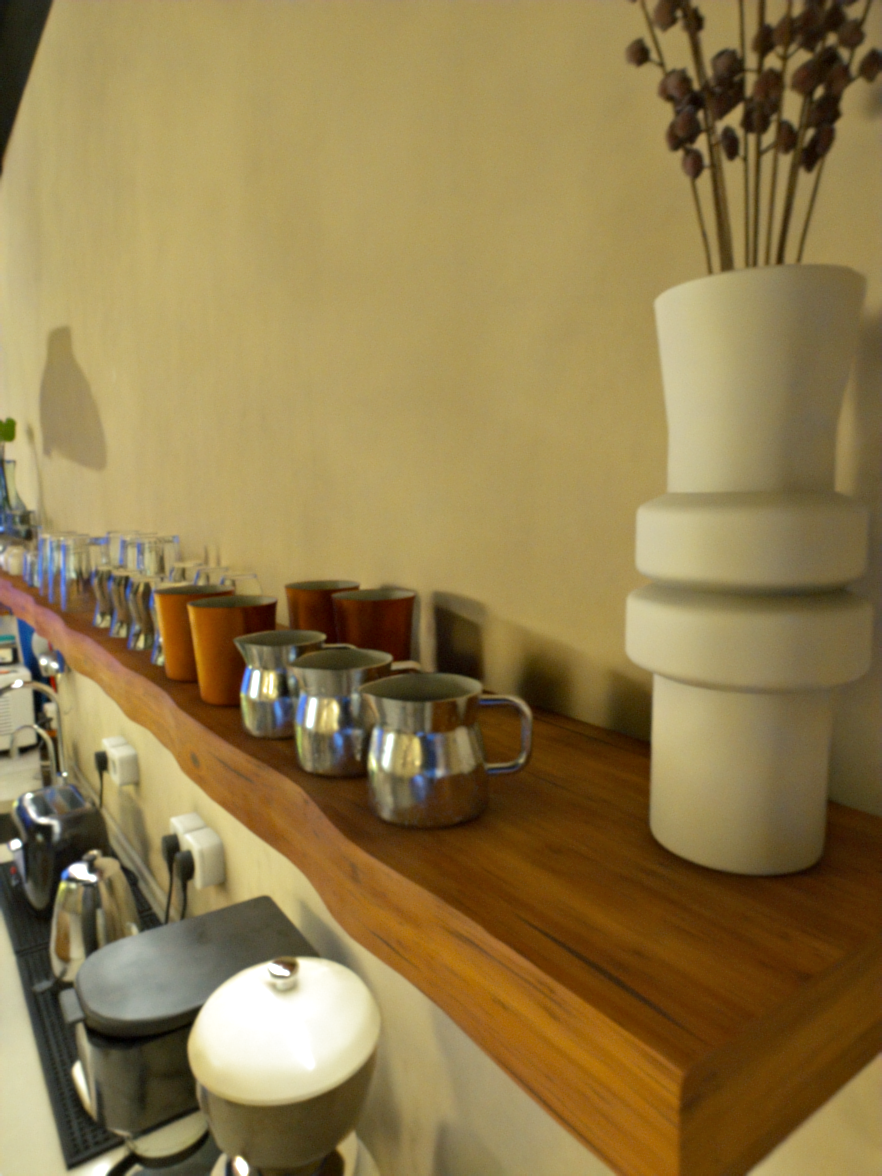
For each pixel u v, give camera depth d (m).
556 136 0.542
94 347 1.748
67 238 1.876
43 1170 1.024
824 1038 0.281
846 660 0.316
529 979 0.281
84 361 1.846
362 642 0.643
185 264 1.198
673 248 0.472
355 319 0.791
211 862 1.300
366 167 0.747
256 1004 0.643
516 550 0.618
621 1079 0.248
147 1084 0.789
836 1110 0.436
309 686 0.467
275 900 1.130
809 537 0.307
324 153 0.812
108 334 1.632
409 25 0.670
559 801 0.426
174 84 1.165
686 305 0.323
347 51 0.756
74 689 2.383
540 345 0.574
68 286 1.917
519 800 0.428
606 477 0.533
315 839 0.429
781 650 0.310
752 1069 0.252
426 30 0.651
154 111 1.253
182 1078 0.810
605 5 0.497
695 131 0.324
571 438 0.557
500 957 0.294
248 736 0.548
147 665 0.781
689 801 0.348
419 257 0.689
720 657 0.317
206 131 1.077
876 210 0.376
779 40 0.306
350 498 0.834
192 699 0.649
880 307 0.378
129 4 1.309
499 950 0.296
